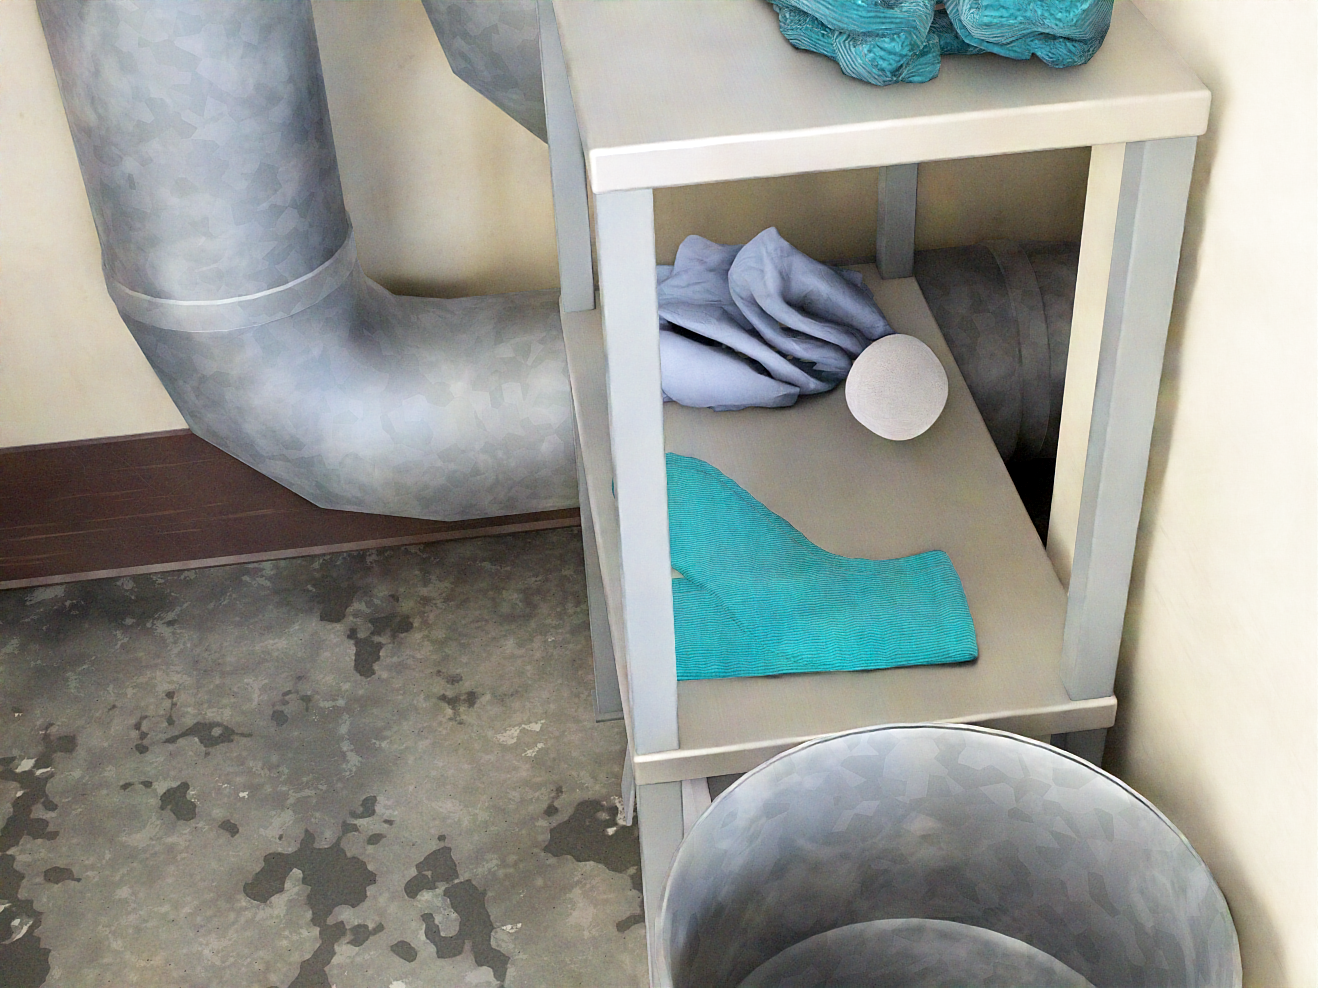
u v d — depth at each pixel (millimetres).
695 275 1314
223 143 1326
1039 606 1078
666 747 993
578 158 1294
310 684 1680
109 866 1511
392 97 1560
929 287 1559
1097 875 962
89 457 1736
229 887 1488
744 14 877
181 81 1290
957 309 1549
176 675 1698
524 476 1539
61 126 1538
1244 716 871
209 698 1671
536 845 1510
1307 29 726
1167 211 826
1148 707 1009
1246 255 809
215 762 1604
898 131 779
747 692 1029
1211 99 829
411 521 1832
